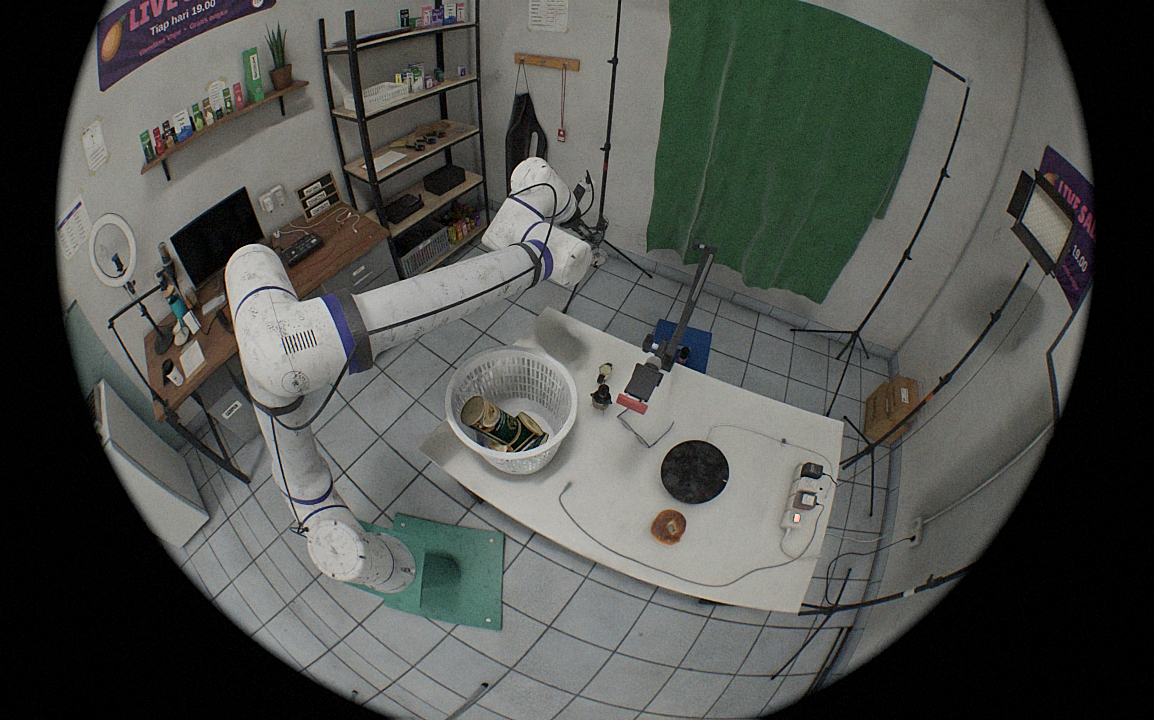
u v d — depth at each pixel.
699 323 2.254
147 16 0.432
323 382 0.350
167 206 0.892
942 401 1.034
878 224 1.607
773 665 0.436
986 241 1.036
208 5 0.750
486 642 0.693
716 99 1.584
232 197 1.137
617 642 0.728
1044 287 0.452
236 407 1.108
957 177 1.174
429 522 1.150
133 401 0.582
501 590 0.927
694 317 2.297
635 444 0.919
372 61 1.816
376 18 1.701
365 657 0.432
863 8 1.141
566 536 0.686
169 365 0.657
